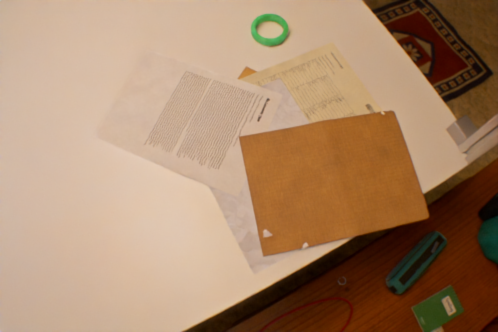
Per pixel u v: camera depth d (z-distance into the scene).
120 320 0.557
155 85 0.703
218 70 0.715
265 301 1.327
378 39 0.745
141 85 0.703
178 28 0.751
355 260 0.934
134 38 0.743
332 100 0.689
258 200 0.619
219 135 0.661
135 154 0.654
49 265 0.584
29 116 0.681
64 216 0.614
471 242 0.947
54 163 0.647
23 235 0.600
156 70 0.715
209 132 0.663
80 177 0.639
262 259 0.593
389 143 0.656
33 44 0.743
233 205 0.622
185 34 0.746
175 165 0.645
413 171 0.641
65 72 0.716
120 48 0.735
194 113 0.680
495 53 1.726
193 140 0.659
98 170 0.643
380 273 0.922
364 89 0.702
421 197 0.625
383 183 0.632
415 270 0.872
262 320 0.883
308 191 0.623
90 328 0.550
